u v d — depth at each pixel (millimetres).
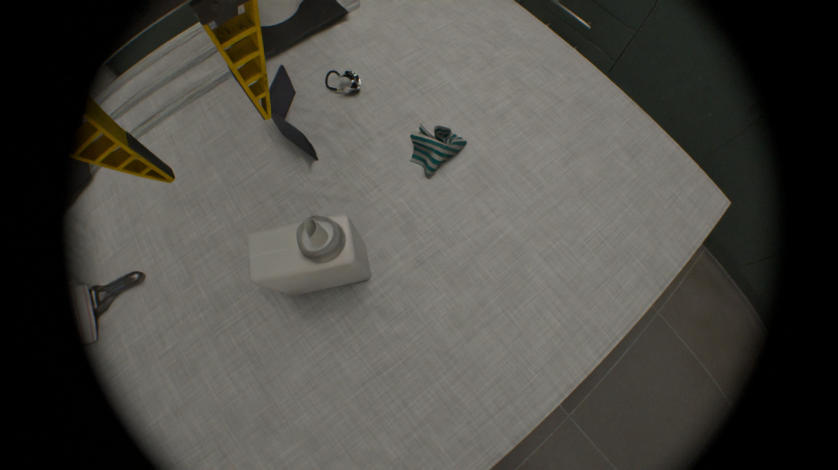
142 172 187
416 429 506
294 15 757
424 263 594
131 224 601
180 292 562
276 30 739
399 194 637
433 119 695
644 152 687
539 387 531
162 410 494
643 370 1203
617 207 641
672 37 909
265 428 497
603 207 640
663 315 1274
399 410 515
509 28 793
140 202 617
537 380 535
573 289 586
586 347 553
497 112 705
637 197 650
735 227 1112
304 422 503
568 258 604
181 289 564
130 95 707
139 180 633
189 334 539
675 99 1038
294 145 666
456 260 597
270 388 518
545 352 550
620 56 1122
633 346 1233
